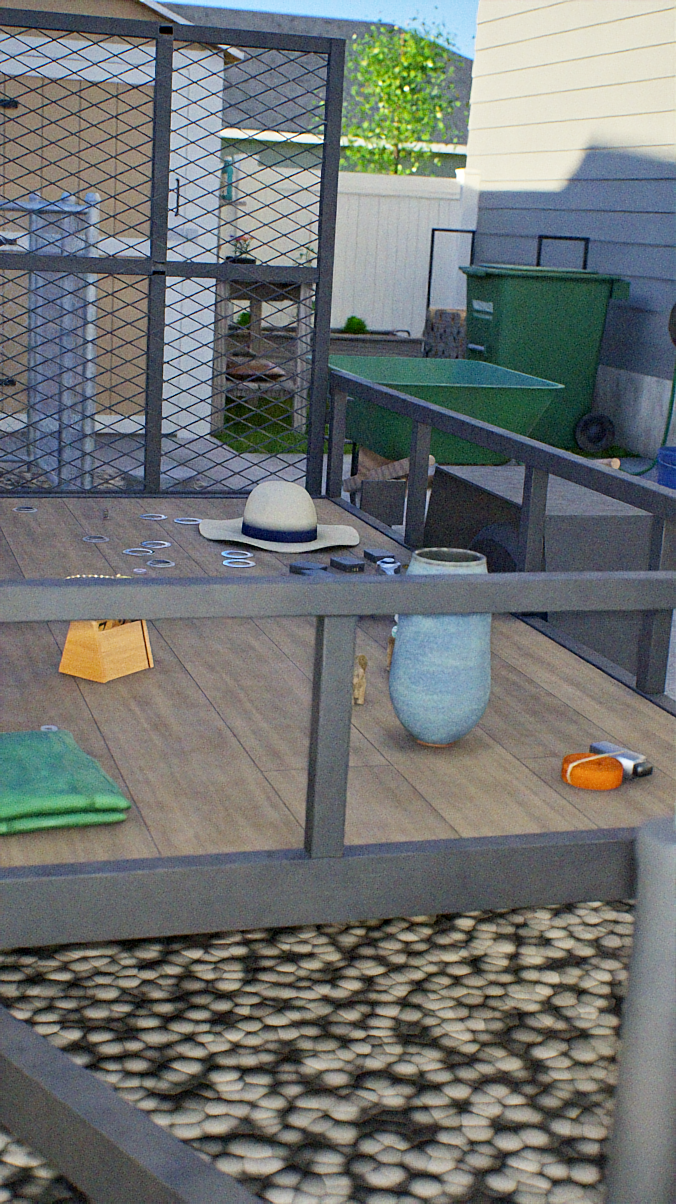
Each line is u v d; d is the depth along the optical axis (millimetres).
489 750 2319
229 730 2343
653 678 2630
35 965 2599
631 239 9058
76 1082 1535
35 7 7973
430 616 2241
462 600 1854
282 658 2740
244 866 1856
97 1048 2354
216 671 2640
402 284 11261
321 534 3799
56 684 2520
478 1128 2201
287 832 1969
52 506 3992
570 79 9780
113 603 1734
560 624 3097
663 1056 1090
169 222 8383
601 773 2175
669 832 1076
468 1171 2100
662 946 1073
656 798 2160
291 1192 2033
